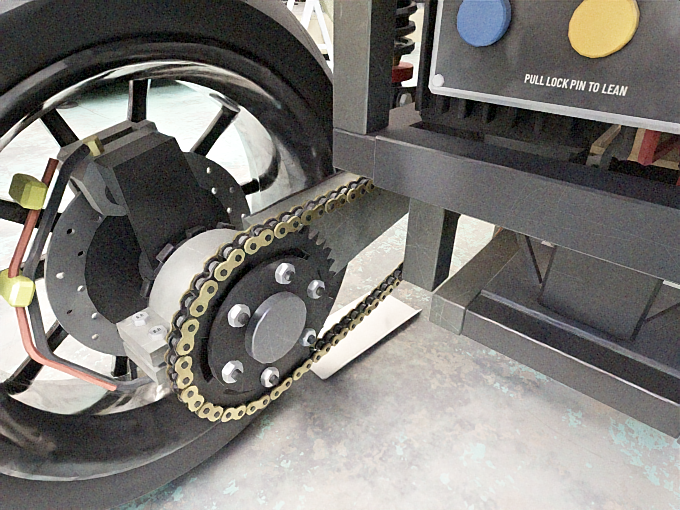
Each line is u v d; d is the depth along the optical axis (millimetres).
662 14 172
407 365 787
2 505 375
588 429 678
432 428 676
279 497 582
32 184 337
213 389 376
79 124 2080
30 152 1734
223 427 584
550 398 728
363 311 540
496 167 242
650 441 661
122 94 2641
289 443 651
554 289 430
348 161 315
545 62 205
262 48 423
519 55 211
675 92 179
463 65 230
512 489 595
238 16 387
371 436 663
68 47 302
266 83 450
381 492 590
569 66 199
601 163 369
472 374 771
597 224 220
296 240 393
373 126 300
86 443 457
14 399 408
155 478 511
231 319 344
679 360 389
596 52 184
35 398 447
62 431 444
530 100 216
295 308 399
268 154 585
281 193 622
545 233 239
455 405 713
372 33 266
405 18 472
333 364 784
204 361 373
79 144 401
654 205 201
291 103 485
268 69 438
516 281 491
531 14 201
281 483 599
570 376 408
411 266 479
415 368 781
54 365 378
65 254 404
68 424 454
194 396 353
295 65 459
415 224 452
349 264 1069
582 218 223
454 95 242
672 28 172
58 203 362
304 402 715
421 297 959
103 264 436
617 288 391
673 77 177
